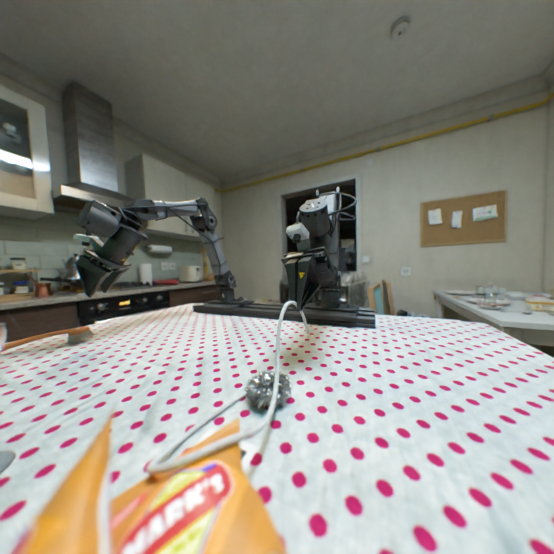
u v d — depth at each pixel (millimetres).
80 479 95
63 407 284
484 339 478
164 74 1441
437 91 1663
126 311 1445
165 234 2163
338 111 1842
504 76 1549
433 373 339
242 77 1484
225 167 2777
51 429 244
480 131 1777
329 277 401
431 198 1966
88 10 1078
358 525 144
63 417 264
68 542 73
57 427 247
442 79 1556
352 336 529
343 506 156
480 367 353
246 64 1391
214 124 1952
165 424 246
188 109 1760
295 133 2123
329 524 145
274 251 2817
